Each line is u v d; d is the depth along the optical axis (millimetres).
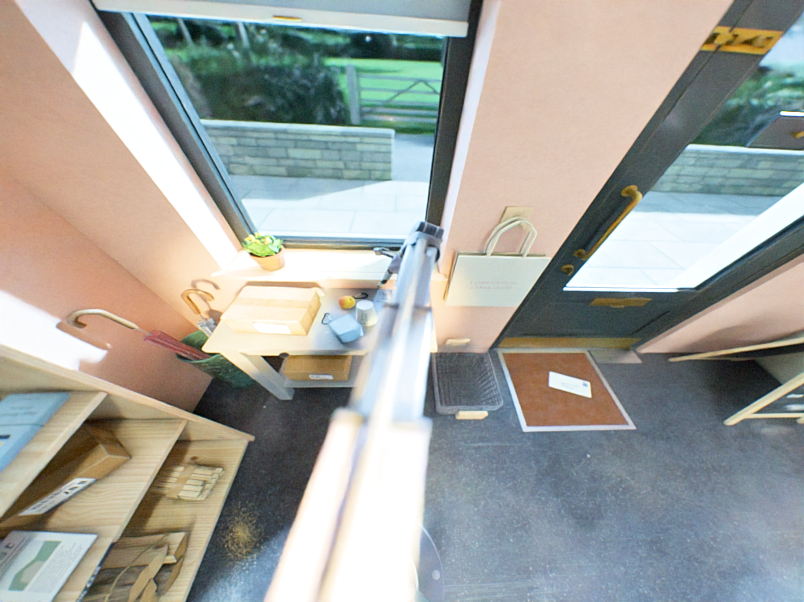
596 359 1761
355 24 592
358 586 194
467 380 1598
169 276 1062
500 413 1458
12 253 719
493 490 1194
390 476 247
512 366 1683
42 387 588
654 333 1656
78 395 607
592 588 984
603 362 1746
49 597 564
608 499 1191
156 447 801
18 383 564
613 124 651
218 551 1006
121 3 558
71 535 635
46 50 516
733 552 1079
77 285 868
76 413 578
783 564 1060
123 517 681
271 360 1631
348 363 1358
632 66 560
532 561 1029
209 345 893
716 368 1759
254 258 967
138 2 557
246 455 1246
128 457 765
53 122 616
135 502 706
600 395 1564
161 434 828
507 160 716
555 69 561
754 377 1721
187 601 912
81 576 603
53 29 516
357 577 197
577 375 1658
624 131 664
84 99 582
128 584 772
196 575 957
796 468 1327
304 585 194
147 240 909
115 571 799
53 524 664
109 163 695
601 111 627
